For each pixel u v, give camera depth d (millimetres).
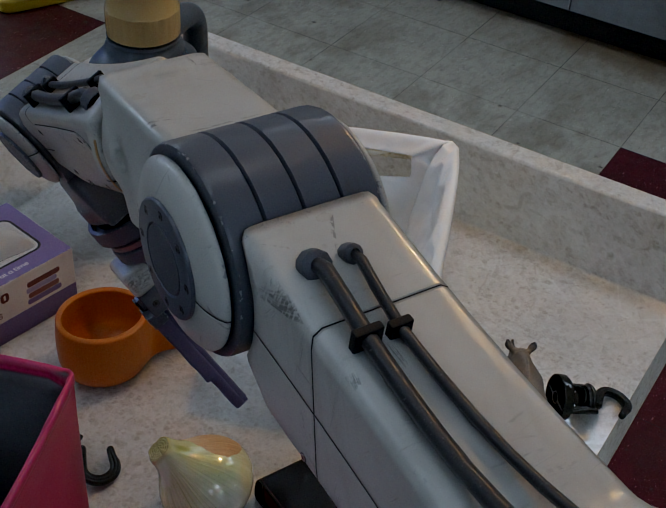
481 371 375
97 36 3226
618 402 1042
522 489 340
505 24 3439
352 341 371
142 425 985
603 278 1183
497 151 1225
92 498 919
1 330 1043
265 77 1346
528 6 3457
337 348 375
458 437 353
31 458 595
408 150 1118
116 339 974
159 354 1056
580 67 3249
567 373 1068
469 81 3146
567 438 357
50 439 622
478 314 1128
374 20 3409
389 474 357
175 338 780
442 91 3093
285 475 910
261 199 419
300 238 410
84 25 3274
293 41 3272
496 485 341
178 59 528
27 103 650
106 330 1047
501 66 3226
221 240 415
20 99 679
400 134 1122
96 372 988
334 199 431
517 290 1162
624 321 1133
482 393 368
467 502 335
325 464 403
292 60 3182
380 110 1282
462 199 1246
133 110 485
